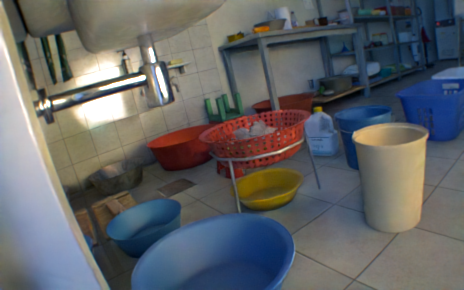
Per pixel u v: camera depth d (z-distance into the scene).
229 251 0.887
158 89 0.559
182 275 0.834
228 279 0.814
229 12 2.532
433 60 5.467
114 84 0.520
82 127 1.955
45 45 0.777
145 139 2.242
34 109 0.199
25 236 0.112
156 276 0.753
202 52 2.433
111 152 2.099
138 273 0.694
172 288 0.787
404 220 0.800
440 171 1.096
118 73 2.058
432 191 0.975
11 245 0.108
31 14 0.474
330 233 0.921
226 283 0.799
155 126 2.278
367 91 2.935
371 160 0.787
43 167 0.115
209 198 1.421
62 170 0.321
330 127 1.564
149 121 2.245
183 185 1.666
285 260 0.636
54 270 0.120
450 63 4.568
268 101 2.822
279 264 0.738
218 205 1.324
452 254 0.660
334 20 3.062
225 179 1.621
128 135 2.161
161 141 2.259
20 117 0.107
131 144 2.182
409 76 3.904
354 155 1.306
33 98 0.221
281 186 1.346
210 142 1.034
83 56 1.892
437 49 5.594
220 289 0.779
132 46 0.645
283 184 1.342
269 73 2.135
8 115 0.104
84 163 1.990
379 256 0.749
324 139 1.565
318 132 1.577
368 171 0.813
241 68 2.677
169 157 1.921
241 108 2.351
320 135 1.575
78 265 0.127
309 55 3.176
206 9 0.482
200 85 2.461
